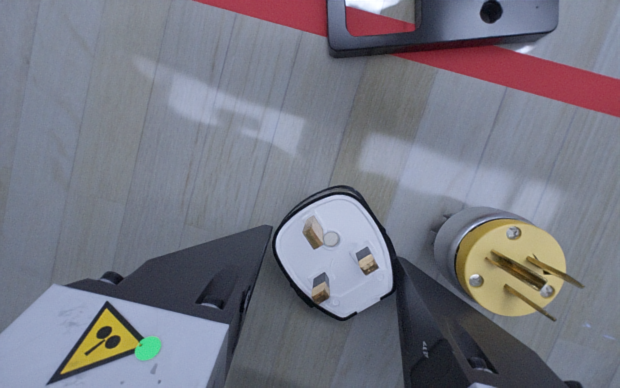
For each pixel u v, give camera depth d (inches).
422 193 5.40
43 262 6.10
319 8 5.17
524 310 3.86
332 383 5.94
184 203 5.75
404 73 5.20
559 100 5.06
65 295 2.41
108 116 5.66
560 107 5.08
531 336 5.55
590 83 5.00
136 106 5.60
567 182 5.20
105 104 5.64
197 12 5.33
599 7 4.87
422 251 5.52
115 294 2.60
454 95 5.18
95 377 2.00
